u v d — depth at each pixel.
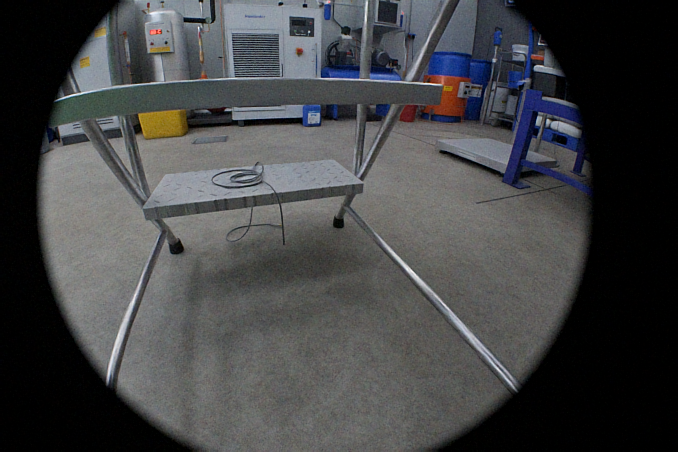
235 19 2.199
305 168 0.693
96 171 1.361
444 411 0.335
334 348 0.449
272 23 2.311
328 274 0.632
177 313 0.507
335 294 0.572
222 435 0.306
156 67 2.328
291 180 0.607
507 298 0.543
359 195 1.075
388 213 0.930
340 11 3.064
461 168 1.449
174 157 1.598
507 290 0.566
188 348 0.435
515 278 0.602
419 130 2.620
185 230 0.807
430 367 0.408
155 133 2.165
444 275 0.626
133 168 0.481
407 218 0.897
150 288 0.567
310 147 1.852
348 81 0.288
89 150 1.864
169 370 0.392
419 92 0.321
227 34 2.226
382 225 0.851
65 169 1.420
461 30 3.650
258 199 0.534
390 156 1.651
